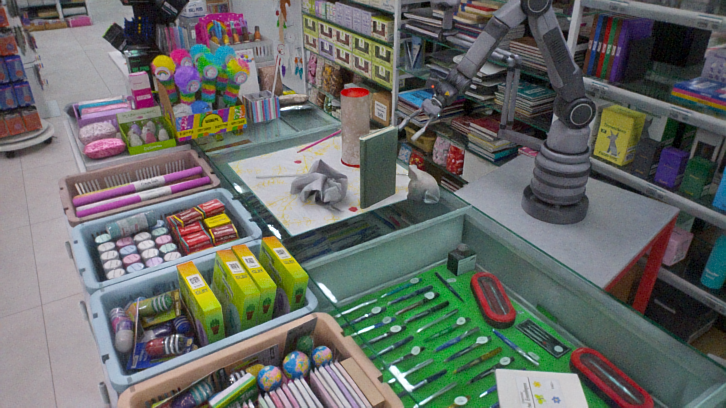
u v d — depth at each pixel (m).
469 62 1.451
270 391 0.998
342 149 1.711
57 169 3.644
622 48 1.825
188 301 1.177
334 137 1.915
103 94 4.985
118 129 2.025
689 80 1.760
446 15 1.787
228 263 1.203
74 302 2.468
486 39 1.424
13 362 2.154
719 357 1.843
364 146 1.389
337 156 1.778
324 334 1.137
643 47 1.843
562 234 1.614
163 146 1.899
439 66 2.752
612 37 1.840
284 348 1.071
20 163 3.724
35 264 2.720
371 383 0.991
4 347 2.224
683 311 1.889
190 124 1.880
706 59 1.776
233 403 0.963
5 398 2.001
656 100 1.734
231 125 1.963
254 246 1.373
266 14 4.595
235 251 1.241
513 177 1.935
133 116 1.963
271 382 0.988
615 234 1.615
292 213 1.464
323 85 3.789
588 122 1.553
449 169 2.789
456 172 2.761
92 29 7.316
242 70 1.924
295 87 4.480
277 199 1.531
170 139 1.902
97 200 1.600
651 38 1.845
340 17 3.333
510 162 2.042
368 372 1.008
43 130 3.901
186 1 2.573
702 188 1.714
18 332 2.300
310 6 3.634
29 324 2.342
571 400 0.915
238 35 2.256
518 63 1.703
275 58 4.683
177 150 1.927
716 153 1.807
